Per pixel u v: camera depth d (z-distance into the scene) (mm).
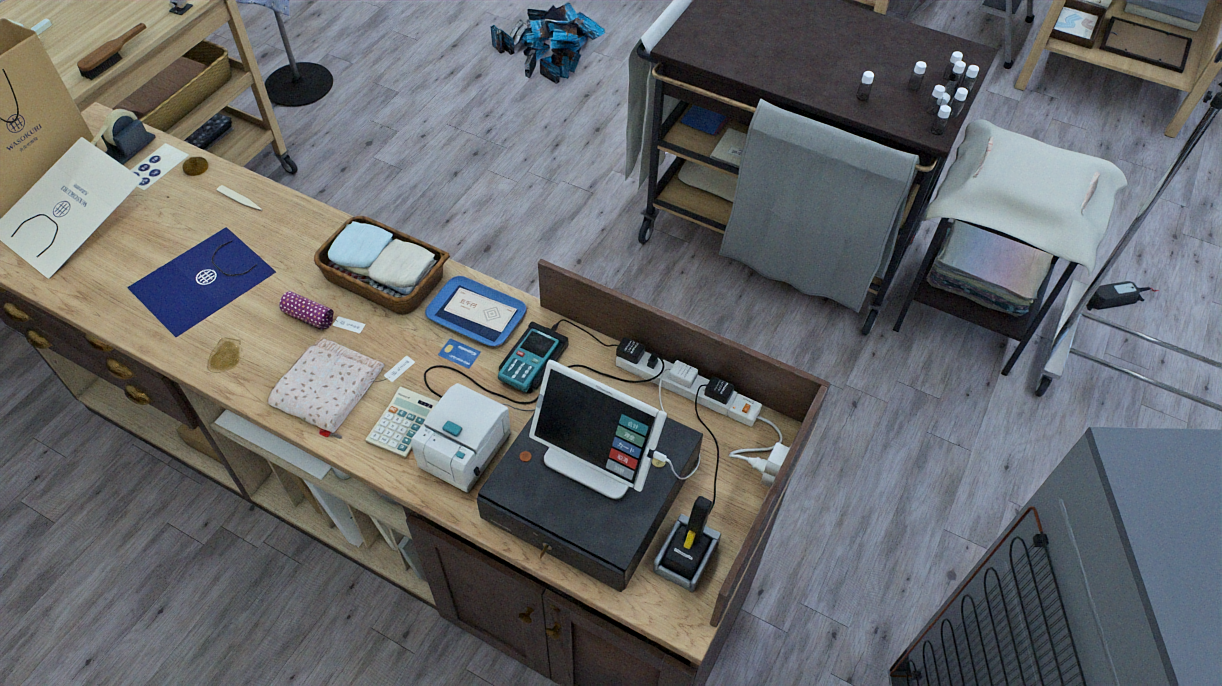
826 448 3045
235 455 2662
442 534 2106
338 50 4276
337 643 2654
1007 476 2988
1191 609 1356
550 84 4141
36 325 2522
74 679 2590
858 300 3145
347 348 2129
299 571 2782
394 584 2742
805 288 3208
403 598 2734
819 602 2735
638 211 3679
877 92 2800
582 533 1781
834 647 2657
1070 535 1593
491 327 2192
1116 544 1455
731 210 3421
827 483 2968
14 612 2702
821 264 3097
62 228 2333
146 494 2930
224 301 2239
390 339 2176
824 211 2913
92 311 2220
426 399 2057
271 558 2806
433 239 3582
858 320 3361
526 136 3936
